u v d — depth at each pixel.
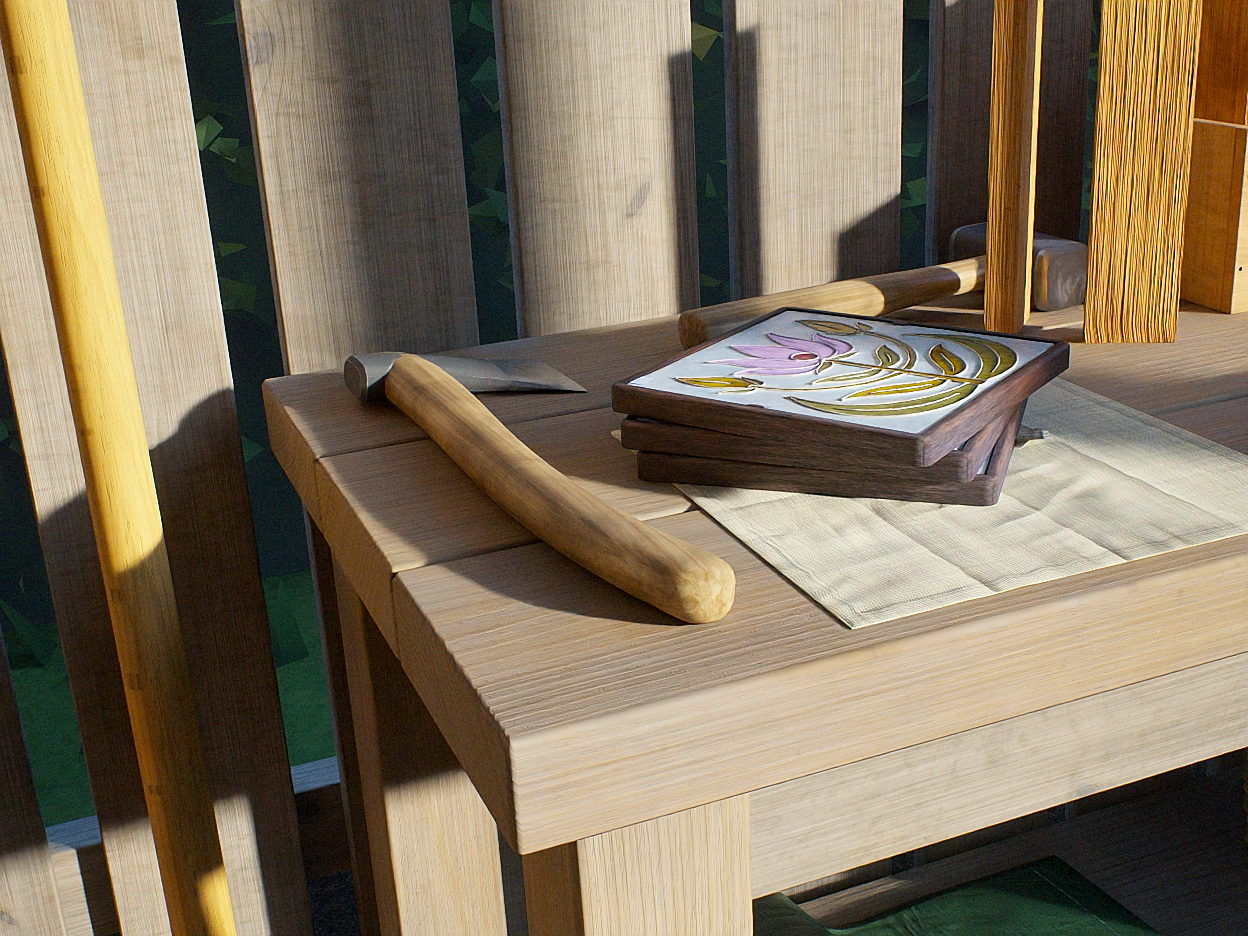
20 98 0.703
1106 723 0.628
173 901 0.779
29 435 0.843
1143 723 0.636
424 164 0.882
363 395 0.802
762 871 0.580
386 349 0.907
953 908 1.106
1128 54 0.805
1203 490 0.648
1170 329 0.854
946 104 1.005
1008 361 0.708
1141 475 0.668
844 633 0.543
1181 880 1.146
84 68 0.796
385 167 0.873
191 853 0.773
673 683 0.514
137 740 0.766
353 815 0.997
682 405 0.679
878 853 0.601
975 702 0.555
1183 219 0.831
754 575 0.593
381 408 0.817
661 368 0.725
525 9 0.877
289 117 0.844
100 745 0.914
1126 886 1.143
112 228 0.826
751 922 0.570
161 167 0.826
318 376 0.880
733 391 0.686
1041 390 0.787
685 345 0.878
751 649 0.535
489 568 0.612
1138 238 0.838
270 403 0.858
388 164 0.874
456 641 0.552
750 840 0.559
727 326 0.863
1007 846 1.198
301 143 0.851
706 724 0.511
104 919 0.974
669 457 0.684
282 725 0.958
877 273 1.024
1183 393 0.773
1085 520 0.625
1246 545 0.596
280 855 0.985
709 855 0.548
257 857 0.979
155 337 0.853
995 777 0.613
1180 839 1.195
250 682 0.940
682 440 0.681
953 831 0.613
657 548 0.560
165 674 0.757
